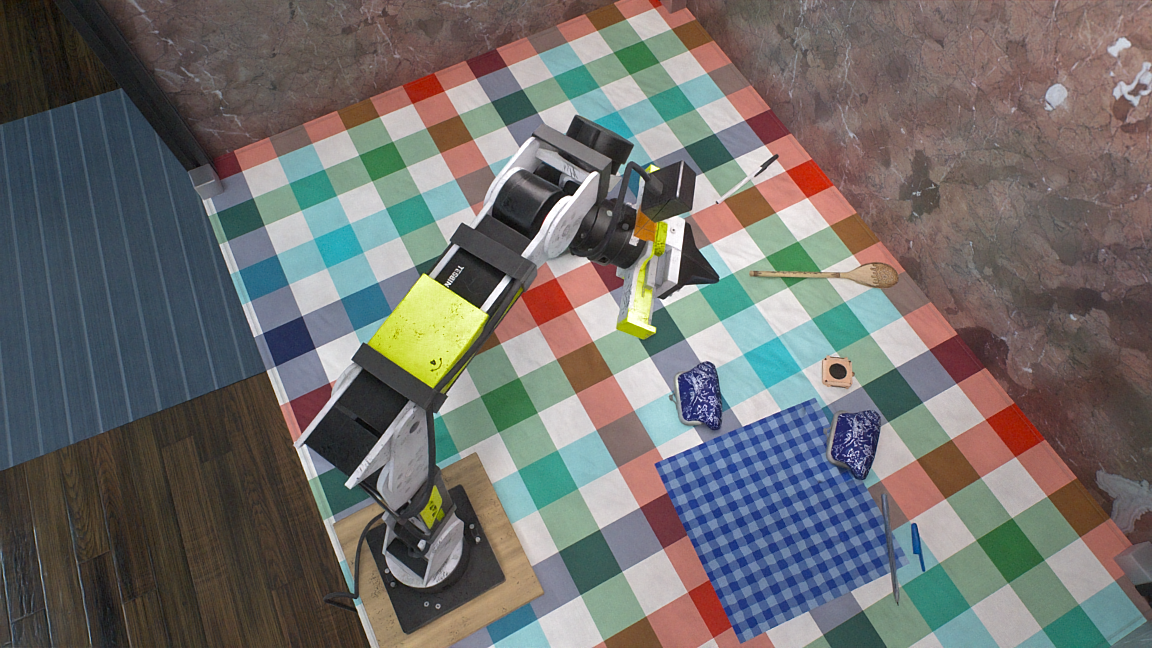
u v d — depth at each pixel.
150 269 2.182
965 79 0.920
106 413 1.992
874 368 1.120
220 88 1.193
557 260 1.205
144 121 2.421
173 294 2.146
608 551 1.008
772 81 1.295
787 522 1.021
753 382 1.112
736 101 1.345
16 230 2.243
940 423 1.083
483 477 1.038
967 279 1.072
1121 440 0.947
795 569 0.995
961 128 0.960
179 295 2.144
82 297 2.143
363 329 1.154
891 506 1.032
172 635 1.757
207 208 1.253
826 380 1.100
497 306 0.611
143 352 2.068
